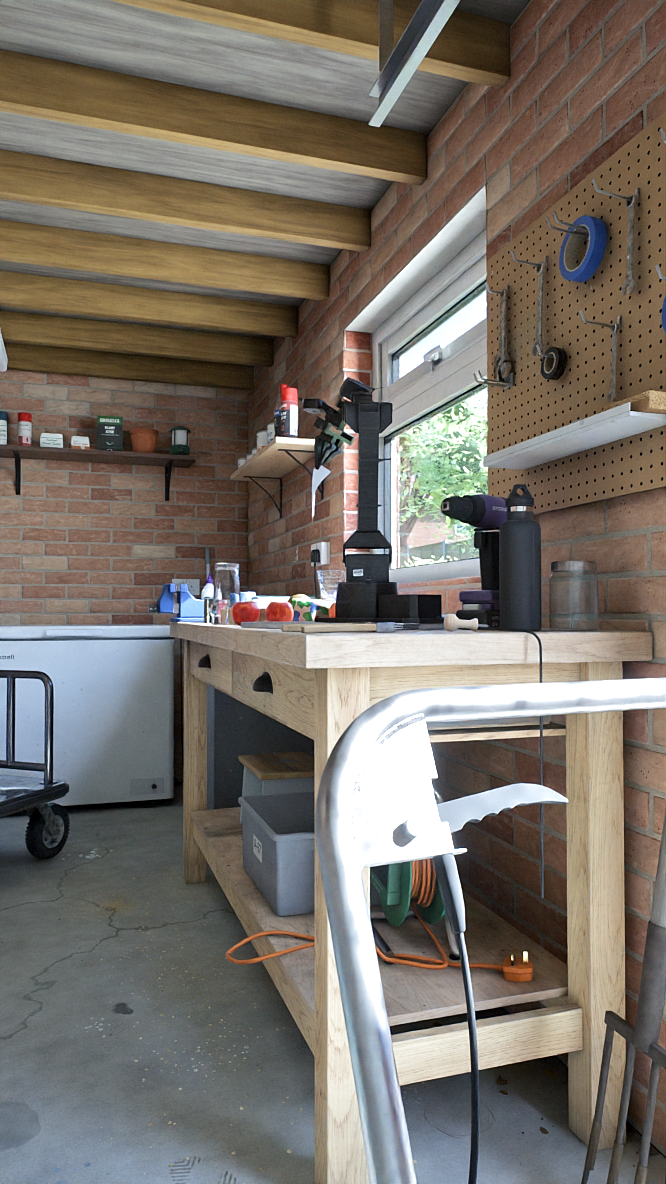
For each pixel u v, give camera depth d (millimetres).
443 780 2154
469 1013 415
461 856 2056
